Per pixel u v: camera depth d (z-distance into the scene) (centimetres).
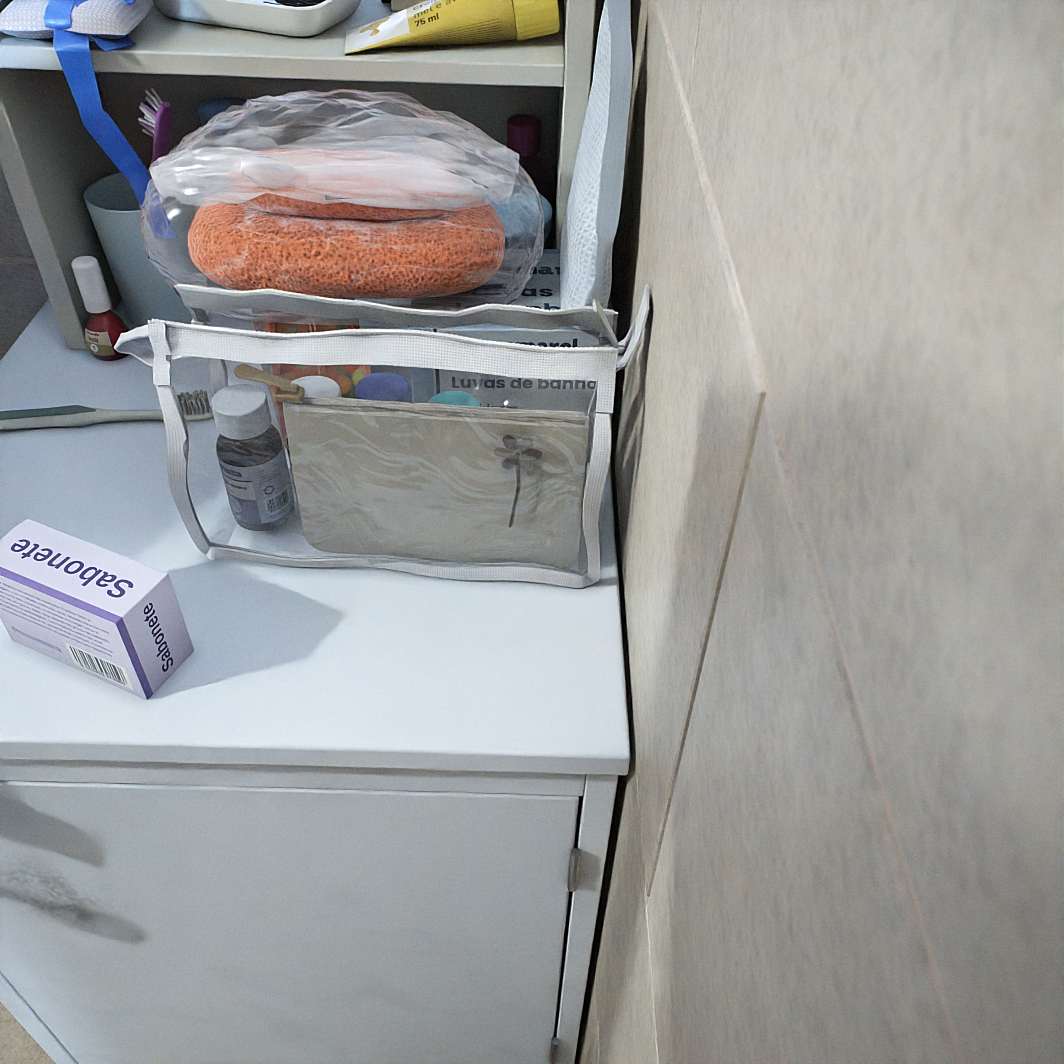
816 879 16.9
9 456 57.9
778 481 20.1
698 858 27.9
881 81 14.8
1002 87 11.0
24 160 57.8
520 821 49.5
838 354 16.5
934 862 12.1
